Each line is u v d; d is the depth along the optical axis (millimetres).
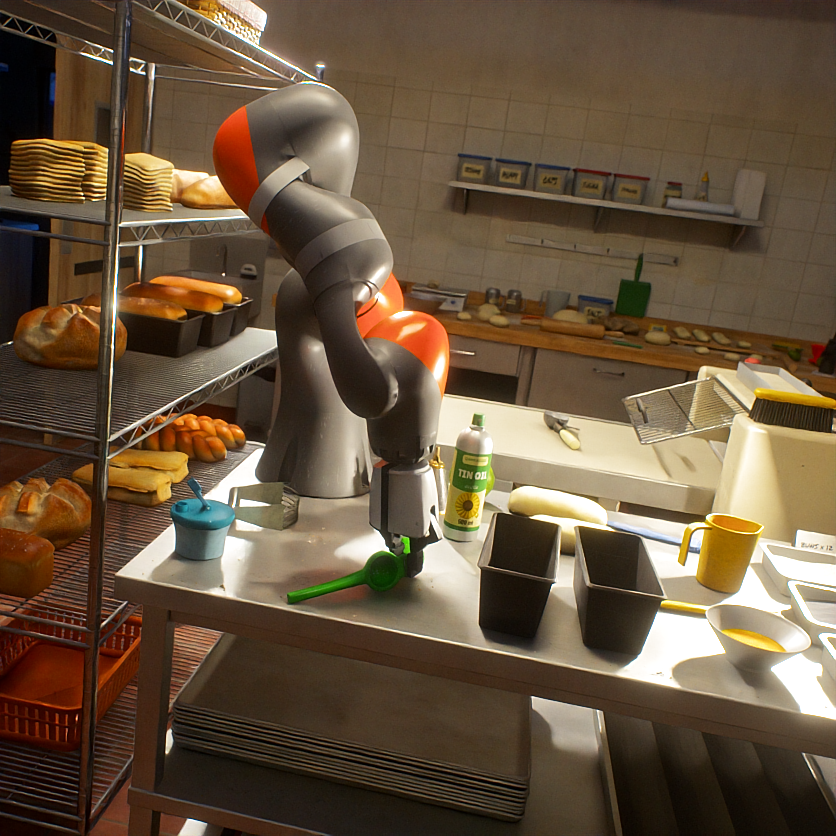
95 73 4289
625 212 4636
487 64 4580
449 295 4539
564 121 4582
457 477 1562
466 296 4490
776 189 4486
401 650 1247
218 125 4892
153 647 1362
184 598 1287
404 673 1733
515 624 1264
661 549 1680
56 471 2332
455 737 1551
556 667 1212
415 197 4802
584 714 1808
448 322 4130
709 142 4488
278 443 1739
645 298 4669
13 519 1739
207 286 2430
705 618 1411
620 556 1450
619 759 1657
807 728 1171
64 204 1599
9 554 1580
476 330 4117
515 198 4714
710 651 1303
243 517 1523
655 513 2393
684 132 4496
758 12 4313
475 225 4782
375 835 1397
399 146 4753
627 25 4426
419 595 1359
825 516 1857
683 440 2455
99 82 4341
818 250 4519
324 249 1260
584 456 2166
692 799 1579
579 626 1327
